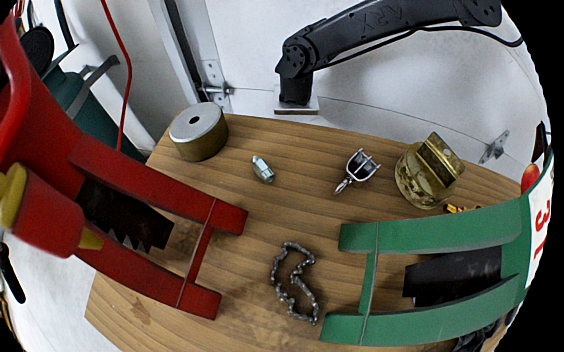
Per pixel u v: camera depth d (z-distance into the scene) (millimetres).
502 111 226
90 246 67
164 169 325
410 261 205
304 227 252
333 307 194
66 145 79
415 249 115
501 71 160
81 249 86
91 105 492
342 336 144
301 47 243
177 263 241
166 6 335
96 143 98
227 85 503
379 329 109
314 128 338
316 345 172
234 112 588
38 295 678
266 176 274
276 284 206
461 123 339
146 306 209
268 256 237
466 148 386
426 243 107
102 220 119
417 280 133
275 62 409
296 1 279
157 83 623
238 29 358
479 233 64
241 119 367
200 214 186
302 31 228
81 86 442
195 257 178
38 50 233
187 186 171
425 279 122
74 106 411
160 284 139
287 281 218
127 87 505
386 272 205
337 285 208
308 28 219
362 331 124
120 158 114
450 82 279
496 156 322
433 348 125
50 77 321
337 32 199
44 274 787
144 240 169
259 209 272
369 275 156
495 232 52
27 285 697
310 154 311
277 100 363
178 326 195
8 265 51
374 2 140
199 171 315
